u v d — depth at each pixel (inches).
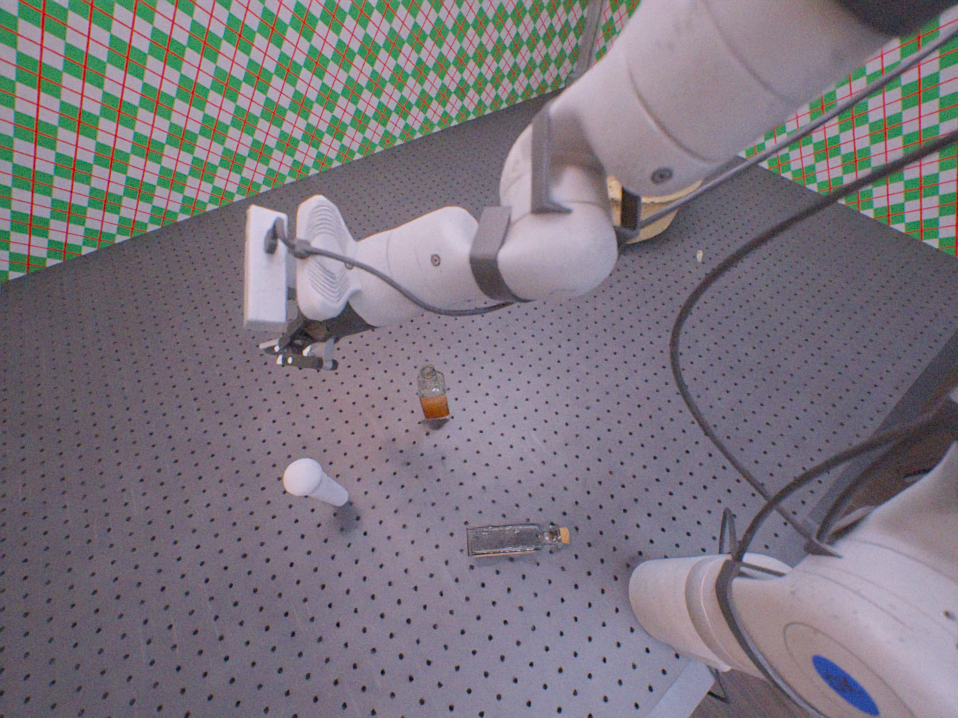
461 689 15.82
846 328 26.71
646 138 5.25
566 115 6.65
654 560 17.66
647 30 4.69
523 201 7.92
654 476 20.84
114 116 27.01
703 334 26.58
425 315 27.59
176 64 27.04
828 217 33.98
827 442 22.06
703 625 11.96
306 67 31.79
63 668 16.27
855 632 7.06
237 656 16.48
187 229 33.44
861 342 26.01
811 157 35.29
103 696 15.78
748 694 40.80
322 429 22.53
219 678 16.06
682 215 34.25
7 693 15.82
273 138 34.03
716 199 35.63
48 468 21.26
